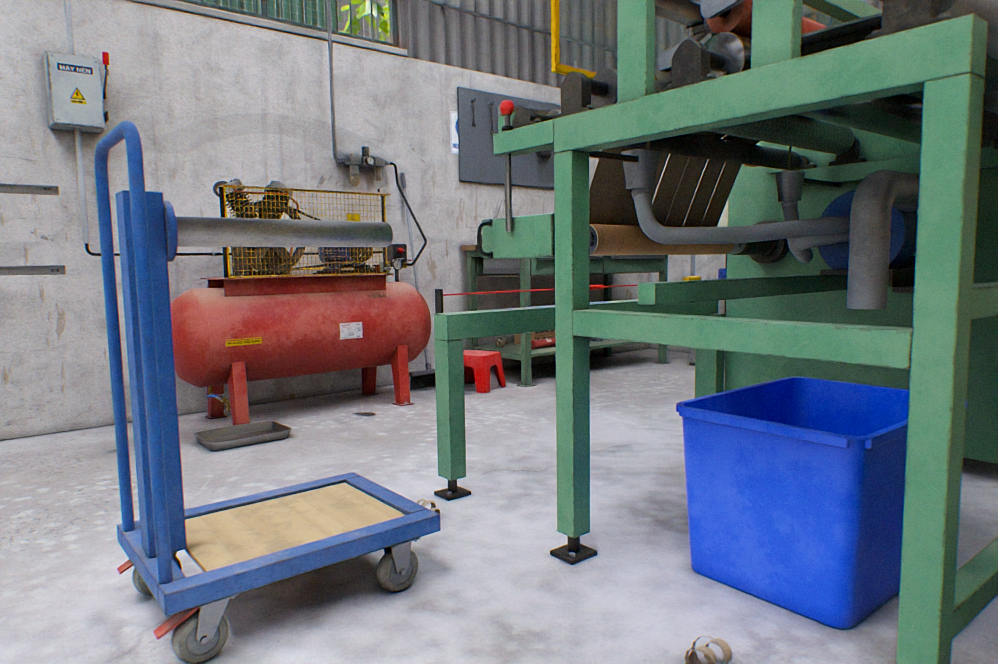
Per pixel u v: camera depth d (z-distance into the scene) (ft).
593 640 4.356
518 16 15.130
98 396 10.434
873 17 4.049
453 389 6.900
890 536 4.653
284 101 11.901
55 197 9.903
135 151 3.771
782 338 3.958
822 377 8.648
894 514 4.649
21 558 5.736
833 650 4.202
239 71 11.390
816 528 4.443
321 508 5.321
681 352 17.807
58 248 9.971
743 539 4.884
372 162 12.584
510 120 5.786
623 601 4.848
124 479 4.807
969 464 7.890
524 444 9.067
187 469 8.189
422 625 4.570
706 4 4.595
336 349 10.886
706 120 4.232
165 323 4.344
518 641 4.359
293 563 4.381
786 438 4.524
